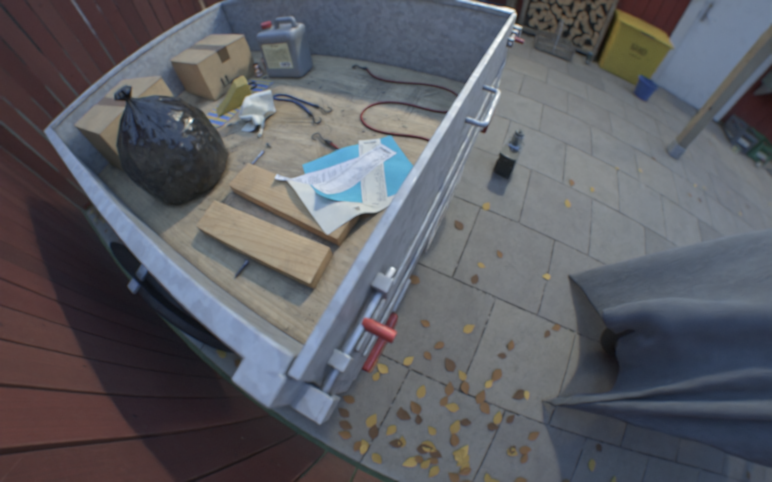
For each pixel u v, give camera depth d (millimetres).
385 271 316
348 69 1012
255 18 1021
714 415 333
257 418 731
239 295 569
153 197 730
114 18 984
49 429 161
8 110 666
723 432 315
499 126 1553
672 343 509
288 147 787
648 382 575
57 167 1073
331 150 770
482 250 1157
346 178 711
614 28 1772
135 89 653
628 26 1617
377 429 838
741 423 290
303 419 856
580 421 789
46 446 144
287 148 785
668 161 1463
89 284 627
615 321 659
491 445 790
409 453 795
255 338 216
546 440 774
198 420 481
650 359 590
